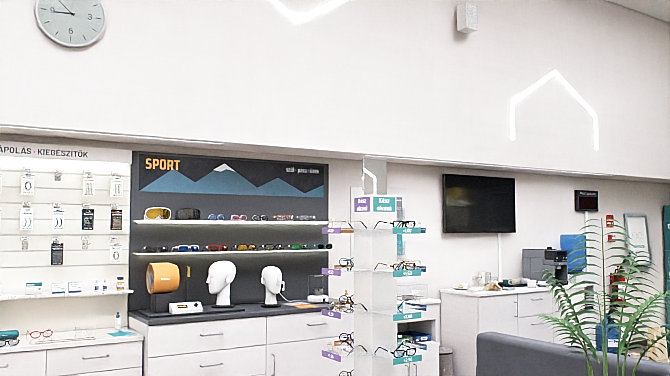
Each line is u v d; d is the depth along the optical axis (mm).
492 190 5982
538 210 6445
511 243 6186
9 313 3681
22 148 3737
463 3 5439
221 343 3913
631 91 6838
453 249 5743
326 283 4931
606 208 7117
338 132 4624
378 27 4893
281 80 4379
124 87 3768
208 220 4217
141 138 3955
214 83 4097
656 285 7616
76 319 3888
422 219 5554
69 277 3880
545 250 5925
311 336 4279
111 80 3727
